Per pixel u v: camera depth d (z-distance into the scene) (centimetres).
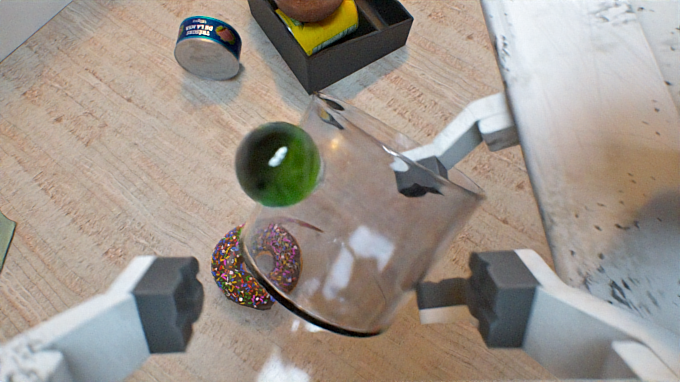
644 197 10.7
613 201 11.0
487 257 9.4
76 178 51.8
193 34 49.3
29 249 48.7
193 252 48.7
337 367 44.6
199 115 55.1
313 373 44.3
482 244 49.4
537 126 12.5
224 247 44.7
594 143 11.5
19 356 6.7
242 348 45.1
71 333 7.4
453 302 13.3
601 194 11.2
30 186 51.4
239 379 44.1
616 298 10.4
